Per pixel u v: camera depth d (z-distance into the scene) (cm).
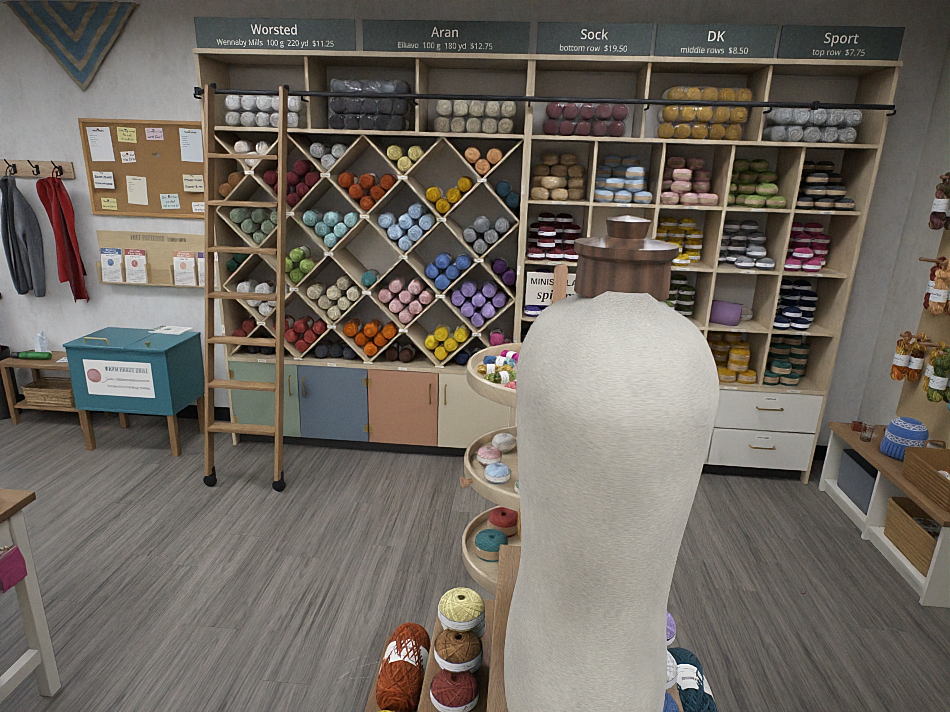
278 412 334.0
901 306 353.2
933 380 295.9
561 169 350.7
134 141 378.7
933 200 330.5
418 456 389.8
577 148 357.1
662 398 55.6
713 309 359.3
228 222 356.6
